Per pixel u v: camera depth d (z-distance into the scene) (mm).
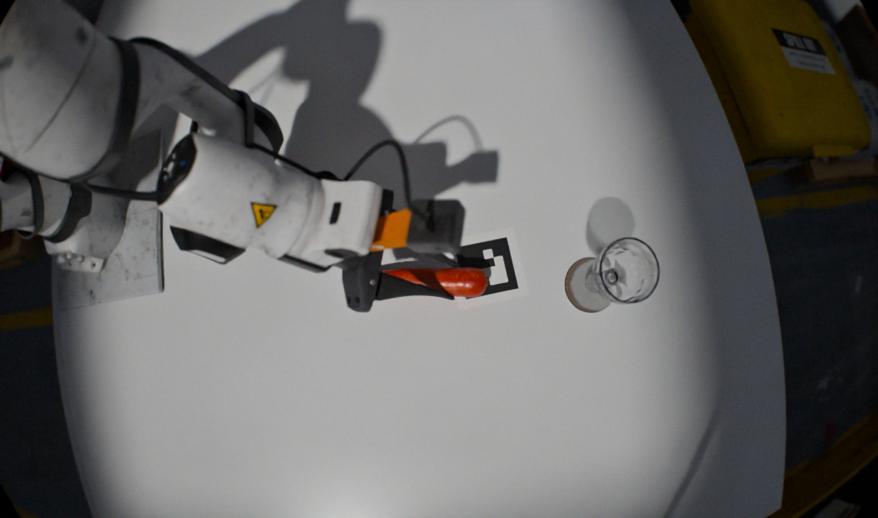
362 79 663
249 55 684
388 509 549
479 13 682
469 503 548
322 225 390
